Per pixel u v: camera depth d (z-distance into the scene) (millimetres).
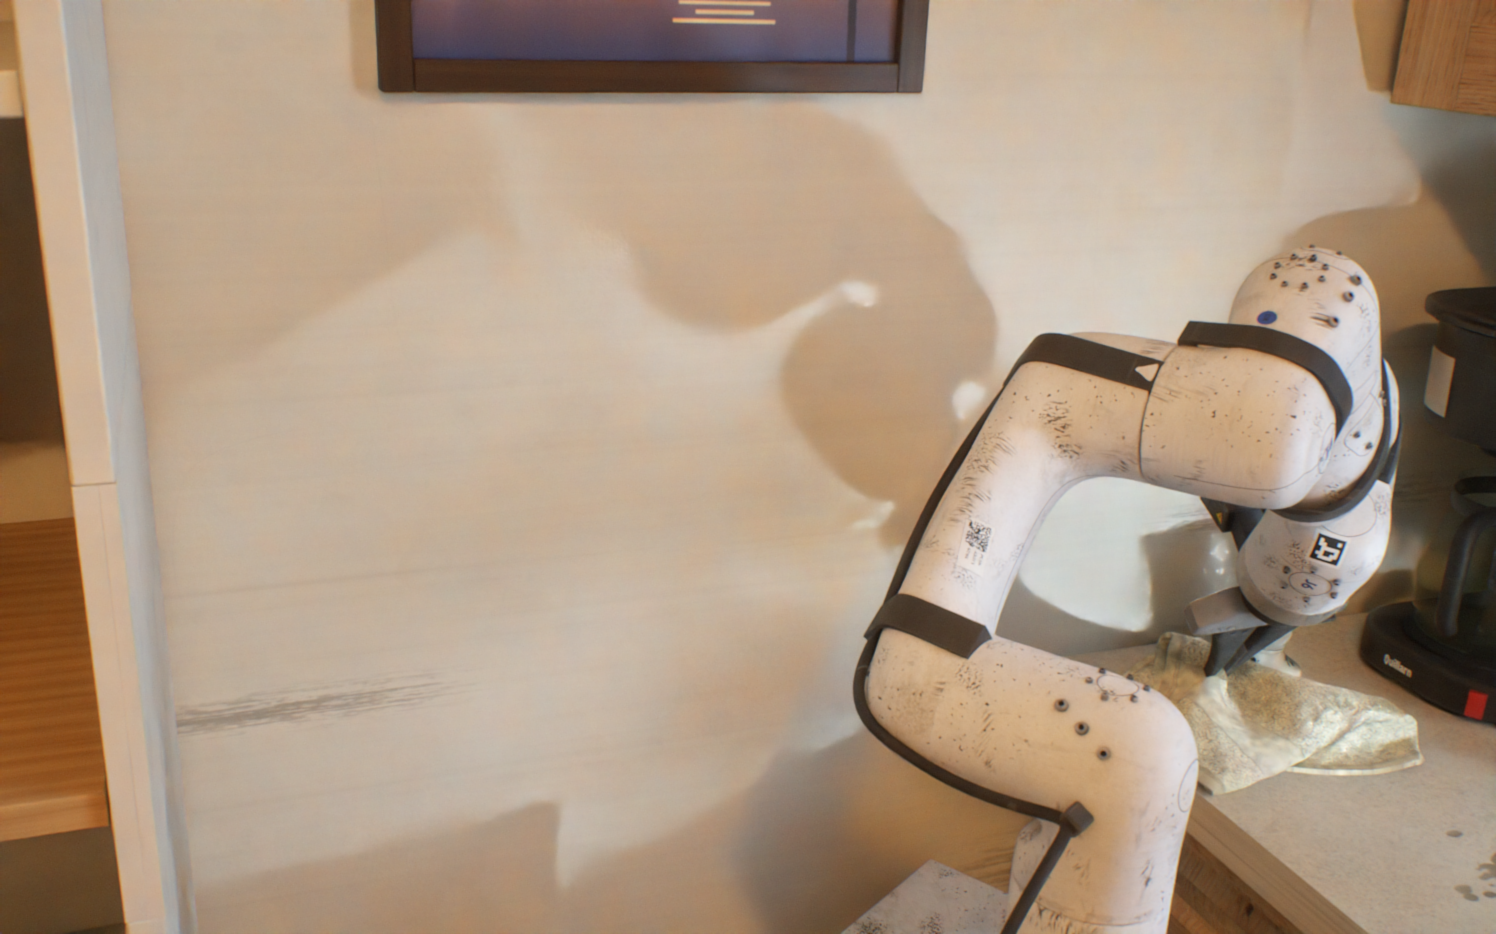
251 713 1106
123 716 659
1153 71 1189
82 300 596
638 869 1275
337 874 1176
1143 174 1218
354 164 1001
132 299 980
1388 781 1144
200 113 957
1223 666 1174
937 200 1161
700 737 1252
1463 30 1175
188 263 985
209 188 974
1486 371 1169
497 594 1143
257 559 1068
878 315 1177
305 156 988
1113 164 1205
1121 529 1334
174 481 1029
